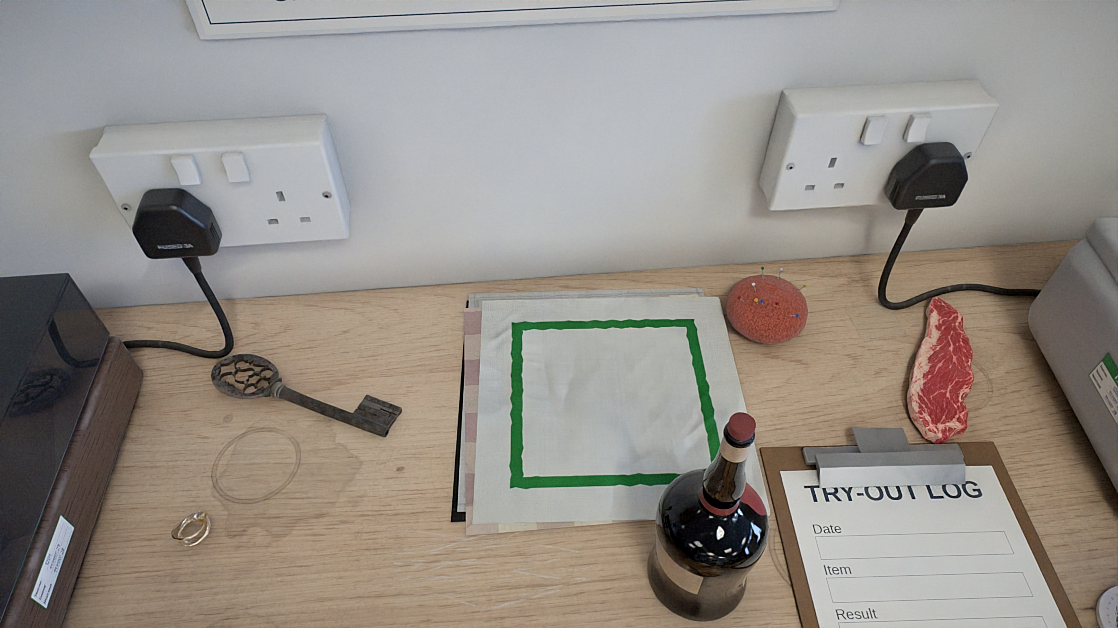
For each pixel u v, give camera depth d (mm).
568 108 525
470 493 507
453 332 605
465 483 512
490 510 498
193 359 586
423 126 524
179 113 497
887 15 496
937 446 528
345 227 541
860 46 512
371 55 480
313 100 500
